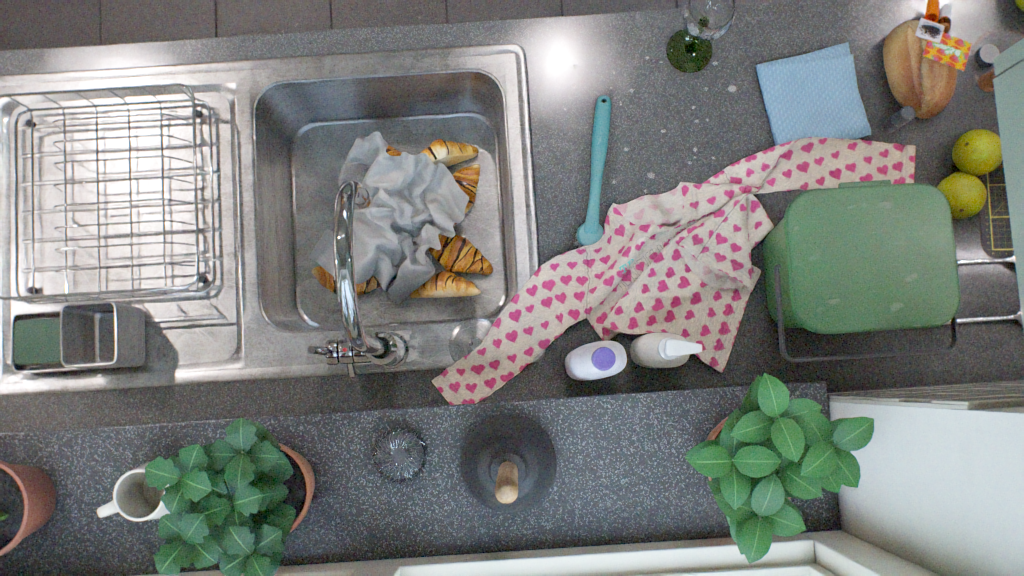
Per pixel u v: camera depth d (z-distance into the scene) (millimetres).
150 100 1444
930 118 1433
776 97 1429
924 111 1397
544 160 1428
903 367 1393
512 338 1394
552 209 1420
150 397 1392
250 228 1416
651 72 1442
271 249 1476
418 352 1395
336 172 1611
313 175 1610
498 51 1443
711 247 1391
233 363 1395
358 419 1219
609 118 1421
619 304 1387
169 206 1427
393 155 1581
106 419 1389
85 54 1448
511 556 1163
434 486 1210
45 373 1399
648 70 1443
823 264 1207
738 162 1418
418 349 1396
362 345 1101
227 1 2403
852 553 1049
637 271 1407
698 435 1215
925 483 949
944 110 1434
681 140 1431
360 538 1203
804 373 1393
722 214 1389
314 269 1579
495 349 1380
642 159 1428
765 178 1410
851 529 1172
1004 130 869
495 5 2400
